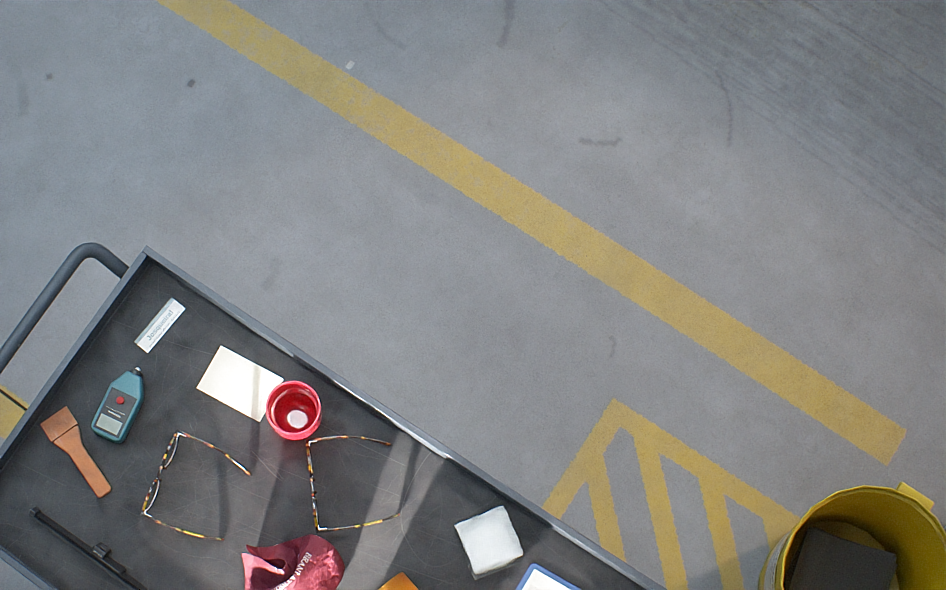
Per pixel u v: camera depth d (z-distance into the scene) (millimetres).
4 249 3371
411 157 3440
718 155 3452
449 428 3278
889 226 3412
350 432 2401
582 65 3506
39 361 3304
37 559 2338
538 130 3461
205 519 2361
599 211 3412
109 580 2332
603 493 3244
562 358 3322
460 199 3415
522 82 3492
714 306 3357
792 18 3548
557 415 3288
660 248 3391
